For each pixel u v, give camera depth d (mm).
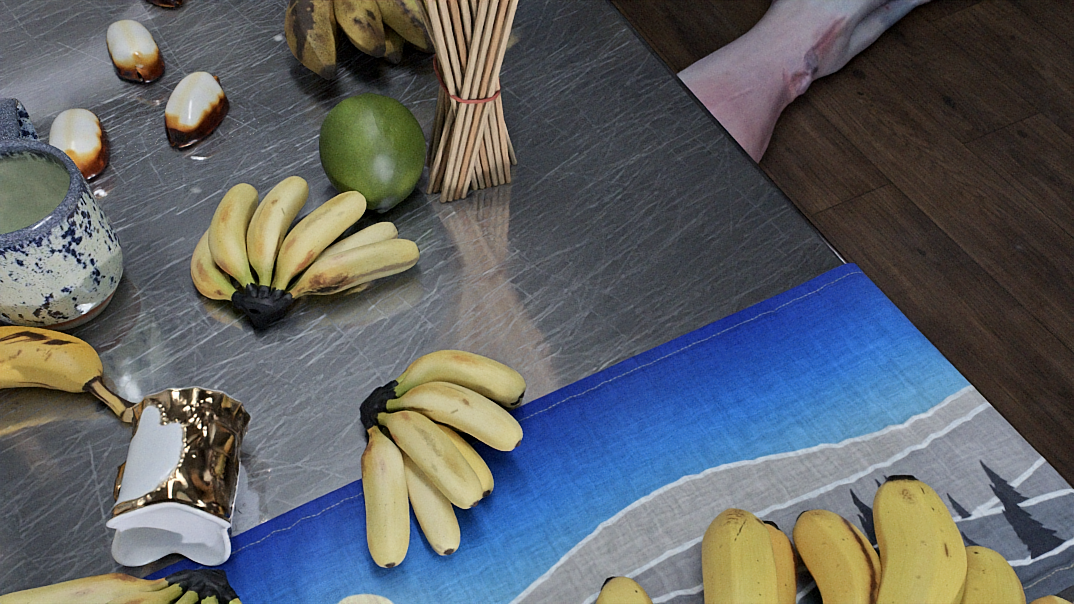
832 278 677
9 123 632
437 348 648
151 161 746
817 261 690
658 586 554
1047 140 2072
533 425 613
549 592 552
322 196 726
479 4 617
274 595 552
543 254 694
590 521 576
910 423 614
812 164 2043
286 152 752
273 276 683
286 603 550
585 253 695
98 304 642
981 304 1835
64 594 522
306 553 566
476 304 669
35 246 586
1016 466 595
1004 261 1893
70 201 593
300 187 677
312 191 729
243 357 645
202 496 526
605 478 592
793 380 632
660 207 720
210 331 657
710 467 596
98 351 648
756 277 682
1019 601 507
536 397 626
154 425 549
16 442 610
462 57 634
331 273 645
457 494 542
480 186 728
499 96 667
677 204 721
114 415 620
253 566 562
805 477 593
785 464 598
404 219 714
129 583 530
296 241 646
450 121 679
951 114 2121
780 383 631
